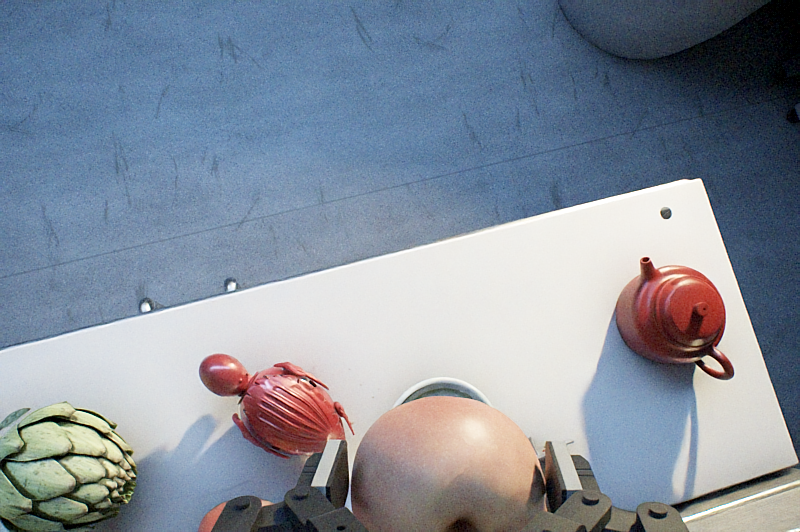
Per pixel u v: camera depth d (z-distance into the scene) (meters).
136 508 0.524
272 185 1.482
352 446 0.550
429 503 0.229
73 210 1.426
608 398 0.581
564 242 0.600
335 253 1.472
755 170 1.620
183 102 1.492
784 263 1.587
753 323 1.552
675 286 0.543
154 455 0.532
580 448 0.570
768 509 0.530
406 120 1.543
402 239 1.494
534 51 1.609
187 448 0.536
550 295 0.591
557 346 0.583
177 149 1.473
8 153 1.431
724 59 1.663
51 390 0.532
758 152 1.629
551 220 0.603
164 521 0.525
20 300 1.383
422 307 0.576
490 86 1.581
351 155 1.514
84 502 0.447
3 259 1.393
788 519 0.501
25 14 1.487
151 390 0.540
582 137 1.585
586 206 0.611
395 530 0.234
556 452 0.239
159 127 1.477
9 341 1.367
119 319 0.567
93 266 1.410
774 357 1.544
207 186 1.466
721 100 1.642
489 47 1.598
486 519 0.234
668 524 0.192
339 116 1.527
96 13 1.505
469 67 1.583
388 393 0.561
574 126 1.587
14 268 1.392
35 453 0.443
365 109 1.537
